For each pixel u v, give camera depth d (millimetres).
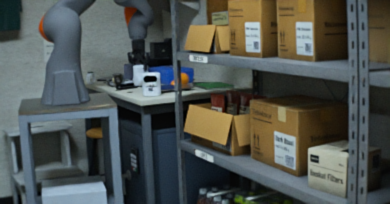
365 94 1526
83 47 3647
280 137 2078
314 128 1998
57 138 3639
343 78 1608
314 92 2484
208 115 2466
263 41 2066
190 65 3553
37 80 3540
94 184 2834
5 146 3494
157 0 3690
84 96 2717
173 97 2725
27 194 2558
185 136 2854
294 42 1946
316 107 2019
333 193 1775
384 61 1738
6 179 3518
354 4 1525
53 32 2628
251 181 3038
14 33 3441
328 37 1862
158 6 3698
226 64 2205
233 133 2323
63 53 2642
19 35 3457
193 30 2518
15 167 3338
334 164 1759
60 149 3655
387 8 1697
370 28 1782
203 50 2386
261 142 2206
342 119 2045
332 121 2027
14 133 3283
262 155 2207
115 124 2617
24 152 2531
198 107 2551
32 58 3510
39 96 3557
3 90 3451
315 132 2002
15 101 3493
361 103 1545
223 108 2517
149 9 3090
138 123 2980
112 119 2611
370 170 1782
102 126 3012
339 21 1874
